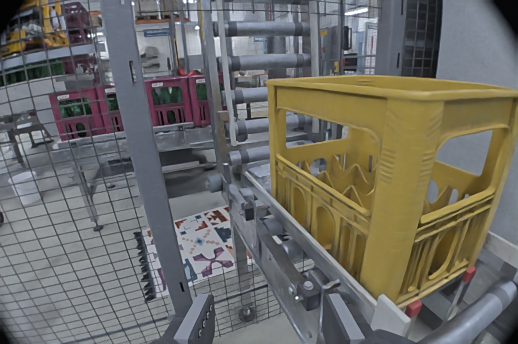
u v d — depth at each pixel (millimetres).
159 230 659
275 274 590
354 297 374
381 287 357
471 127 311
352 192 528
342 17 2808
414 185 288
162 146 1803
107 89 1608
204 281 1355
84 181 1688
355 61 2821
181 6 3918
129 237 1751
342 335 85
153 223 646
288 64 899
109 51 476
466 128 307
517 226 634
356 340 81
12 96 2155
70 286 1325
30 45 2943
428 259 385
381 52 744
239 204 794
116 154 1706
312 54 895
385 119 298
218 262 1480
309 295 368
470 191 465
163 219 652
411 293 407
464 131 302
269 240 622
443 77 771
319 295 376
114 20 458
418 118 257
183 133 1814
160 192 623
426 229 355
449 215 353
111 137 1698
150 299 1247
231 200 881
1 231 1845
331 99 386
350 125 350
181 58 8340
